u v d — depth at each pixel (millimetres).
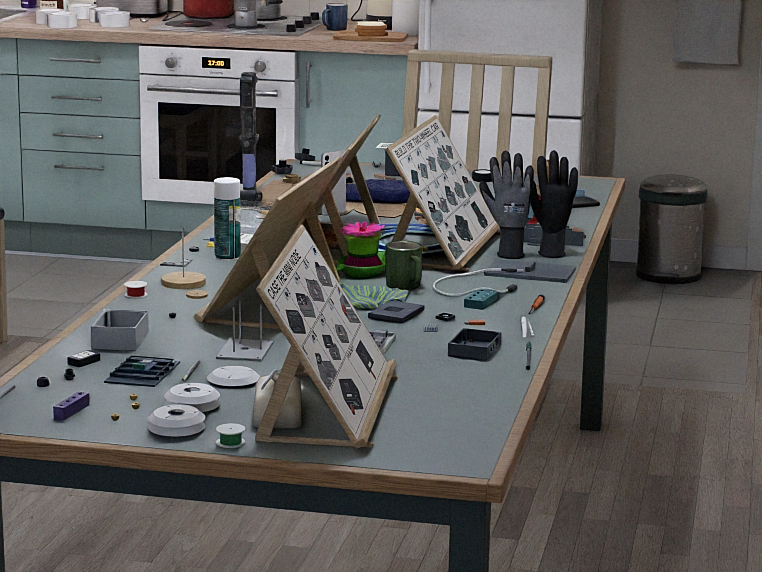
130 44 6777
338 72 6639
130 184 6925
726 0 6761
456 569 3031
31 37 6809
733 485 4932
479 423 3222
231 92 6636
